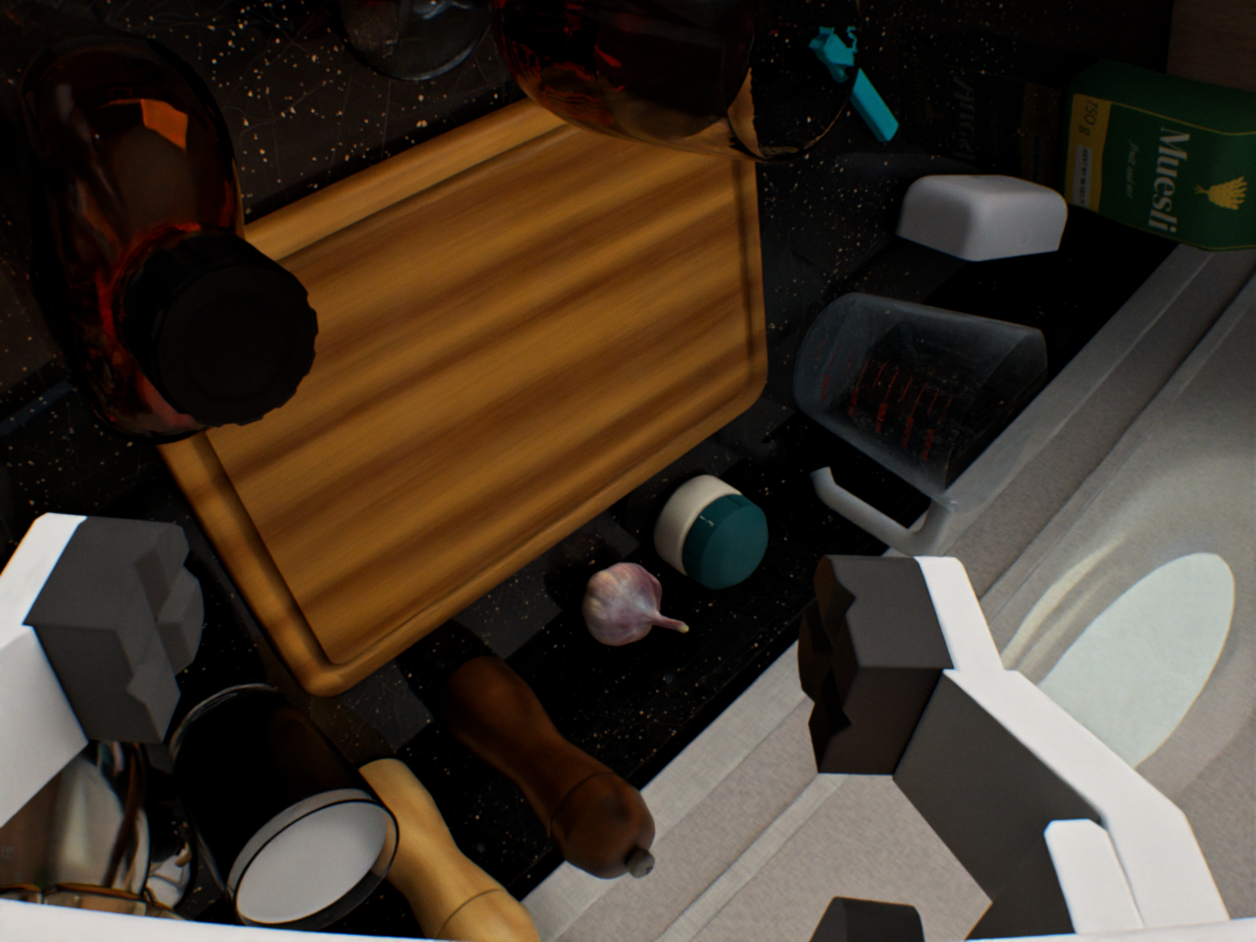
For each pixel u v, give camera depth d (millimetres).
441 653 551
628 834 477
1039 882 72
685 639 679
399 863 505
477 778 626
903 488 729
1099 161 765
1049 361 788
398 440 442
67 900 189
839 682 92
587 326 490
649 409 550
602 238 470
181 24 317
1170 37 854
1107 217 799
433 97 396
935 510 634
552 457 515
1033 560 663
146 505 389
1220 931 59
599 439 533
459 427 463
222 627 441
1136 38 804
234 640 449
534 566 571
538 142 423
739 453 662
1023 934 73
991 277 801
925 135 646
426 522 475
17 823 219
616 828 476
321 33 352
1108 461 707
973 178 672
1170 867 70
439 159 391
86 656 85
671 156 476
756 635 668
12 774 84
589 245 467
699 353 558
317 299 383
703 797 606
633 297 502
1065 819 77
